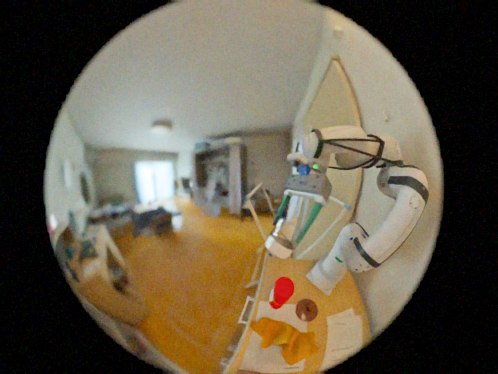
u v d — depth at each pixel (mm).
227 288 678
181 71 385
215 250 1250
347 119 231
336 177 407
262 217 2312
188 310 357
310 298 146
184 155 3786
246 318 364
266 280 259
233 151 2153
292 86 652
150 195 2775
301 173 208
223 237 1574
